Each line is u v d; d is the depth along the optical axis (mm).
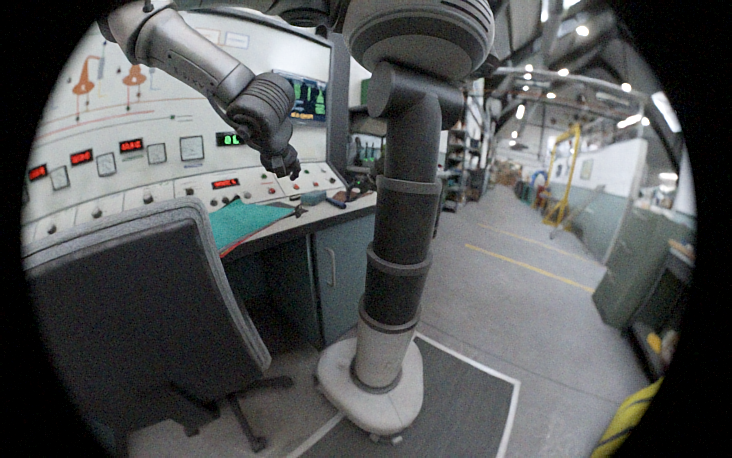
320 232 568
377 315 368
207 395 228
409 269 305
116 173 323
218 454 307
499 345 836
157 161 431
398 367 461
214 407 272
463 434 442
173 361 169
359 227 708
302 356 825
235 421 453
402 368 562
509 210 4264
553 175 4999
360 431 501
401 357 429
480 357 788
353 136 1375
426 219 288
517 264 1694
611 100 907
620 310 600
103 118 223
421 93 215
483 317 1064
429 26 137
